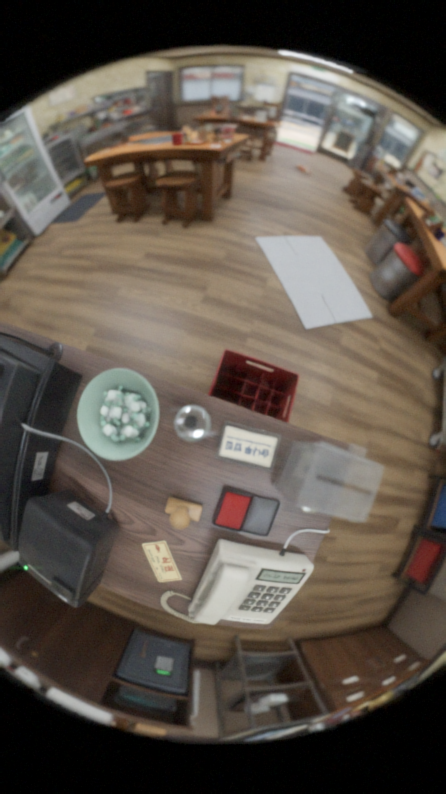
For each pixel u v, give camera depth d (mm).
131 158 803
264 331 1245
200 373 1178
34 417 270
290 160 1967
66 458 357
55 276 1293
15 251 1249
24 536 201
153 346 1197
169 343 1204
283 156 2003
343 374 1220
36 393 276
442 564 561
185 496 359
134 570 319
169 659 558
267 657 636
